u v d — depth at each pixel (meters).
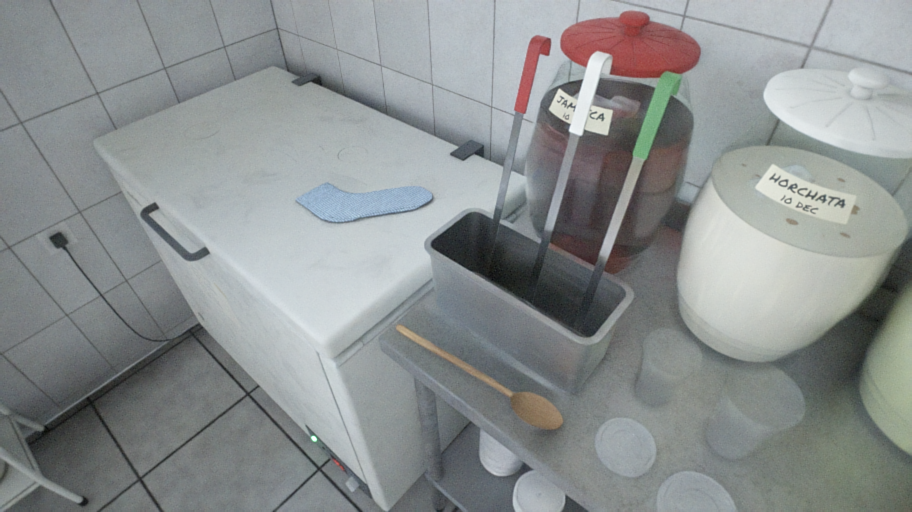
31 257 1.380
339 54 1.505
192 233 1.038
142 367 1.791
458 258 0.887
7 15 1.107
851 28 0.670
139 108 1.433
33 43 1.170
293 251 0.973
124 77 1.365
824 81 0.597
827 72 0.623
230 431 1.608
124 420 1.637
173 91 1.487
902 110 0.543
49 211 1.366
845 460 0.669
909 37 0.632
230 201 1.095
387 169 1.171
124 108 1.401
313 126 1.327
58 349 1.556
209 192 1.121
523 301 0.841
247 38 1.592
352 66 1.494
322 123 1.338
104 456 1.545
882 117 0.532
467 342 0.833
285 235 1.008
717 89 0.840
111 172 1.385
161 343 1.856
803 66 0.737
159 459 1.539
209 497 1.454
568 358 0.696
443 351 0.807
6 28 1.116
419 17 1.206
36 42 1.174
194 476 1.500
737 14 0.758
